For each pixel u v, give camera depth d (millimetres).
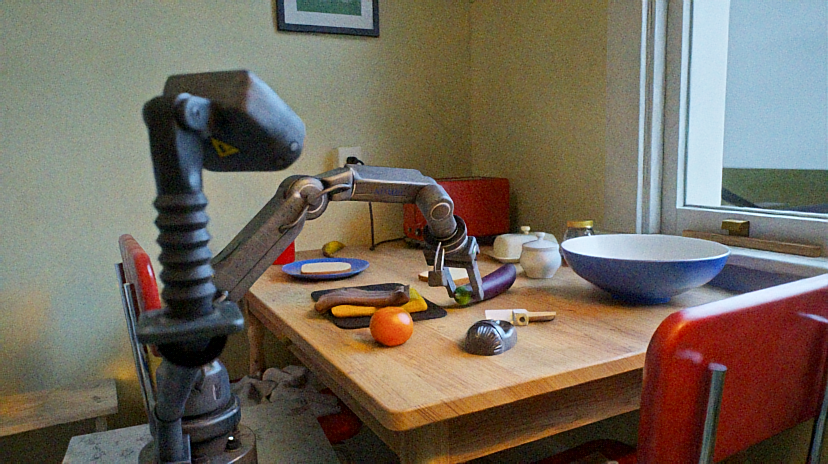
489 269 1410
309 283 1313
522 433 843
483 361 814
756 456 1209
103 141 1512
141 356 1139
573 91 1571
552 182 1674
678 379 627
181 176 376
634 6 1353
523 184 1788
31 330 1487
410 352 857
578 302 1100
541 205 1724
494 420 818
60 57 1450
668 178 1389
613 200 1459
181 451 693
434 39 1904
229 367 1723
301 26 1687
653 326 947
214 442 779
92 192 1514
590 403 898
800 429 1126
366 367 803
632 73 1375
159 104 373
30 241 1465
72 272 1514
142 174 1562
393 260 1553
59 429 1540
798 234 1142
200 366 403
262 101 406
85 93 1483
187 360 414
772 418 749
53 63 1445
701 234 1293
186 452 704
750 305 673
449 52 1934
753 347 690
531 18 1691
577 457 1127
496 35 1839
